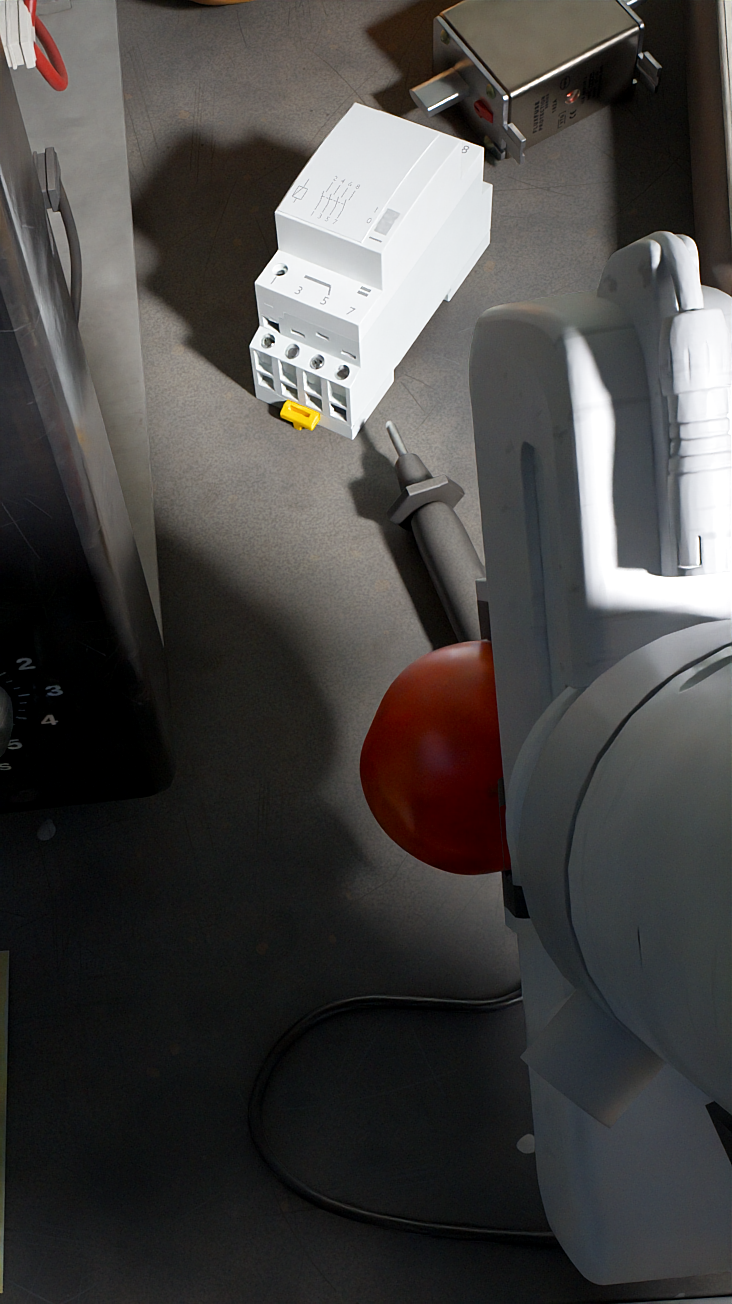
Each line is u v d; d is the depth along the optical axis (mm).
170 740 519
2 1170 518
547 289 588
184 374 606
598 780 283
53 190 583
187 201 631
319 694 553
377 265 533
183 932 534
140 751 502
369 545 568
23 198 332
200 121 643
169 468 593
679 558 312
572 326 325
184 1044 522
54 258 369
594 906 277
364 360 557
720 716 255
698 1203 347
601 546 325
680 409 306
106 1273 503
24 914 547
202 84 649
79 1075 525
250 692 558
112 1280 502
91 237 614
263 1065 512
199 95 647
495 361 363
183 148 640
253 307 610
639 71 598
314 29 648
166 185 636
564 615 339
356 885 529
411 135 538
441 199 545
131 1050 525
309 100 636
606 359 321
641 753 271
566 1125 349
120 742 497
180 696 563
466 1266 484
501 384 361
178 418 600
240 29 655
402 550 565
